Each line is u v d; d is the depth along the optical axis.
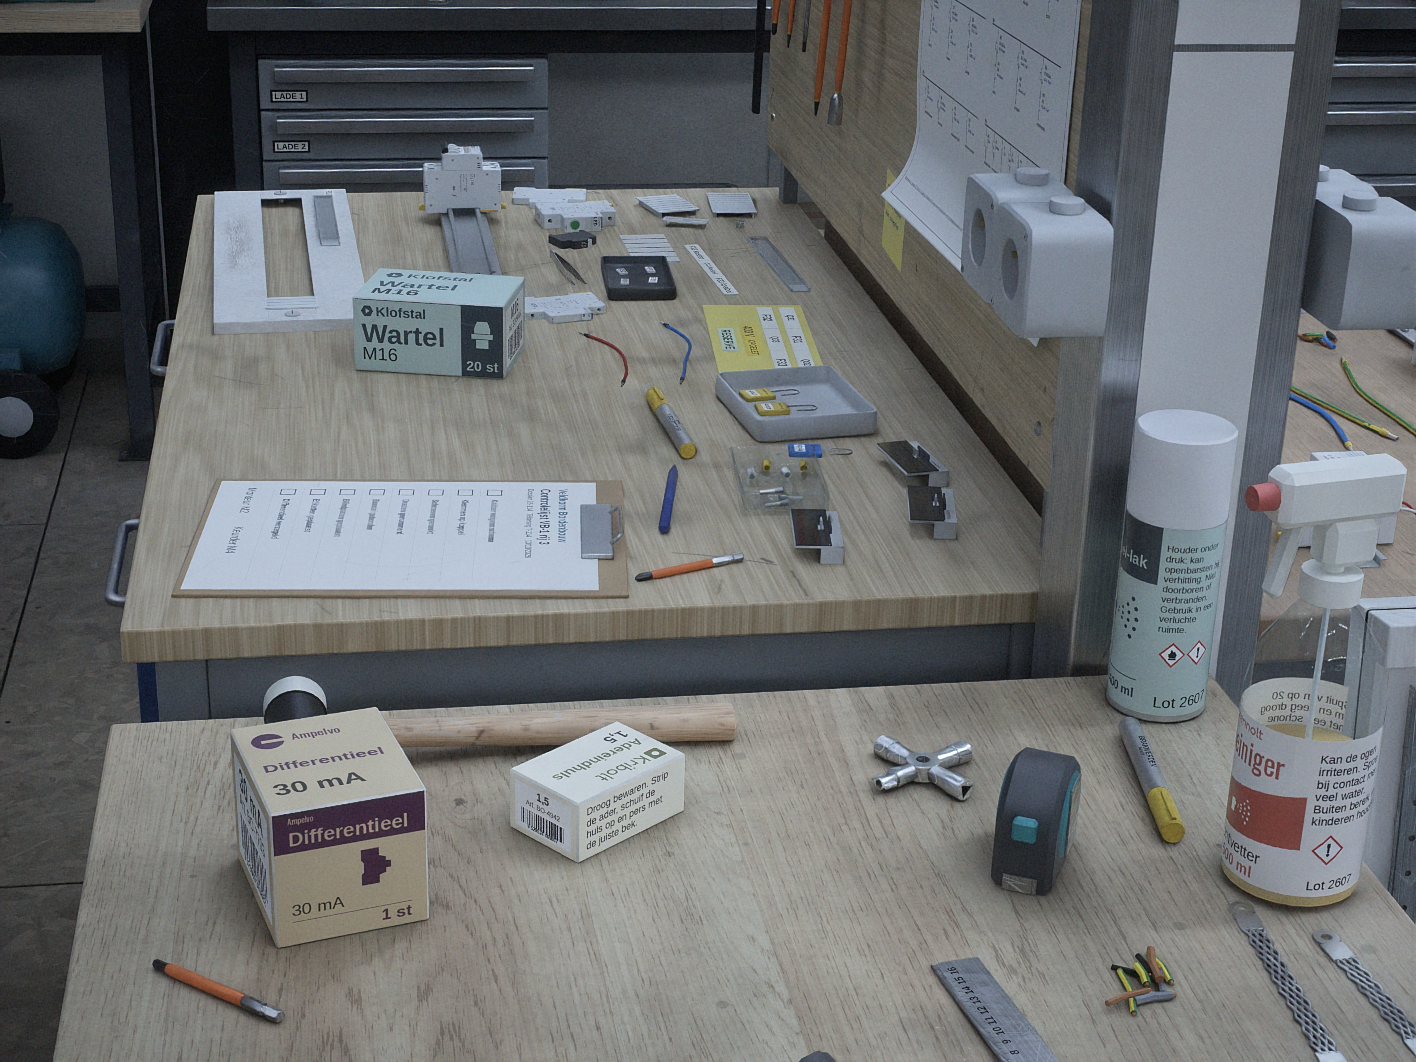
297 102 3.904
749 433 1.952
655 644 1.655
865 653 1.687
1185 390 1.517
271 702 1.436
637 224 2.577
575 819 1.316
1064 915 1.290
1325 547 1.243
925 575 1.681
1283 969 1.243
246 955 1.230
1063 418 1.574
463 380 2.059
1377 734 1.270
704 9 3.917
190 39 4.515
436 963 1.228
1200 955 1.256
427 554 1.682
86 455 4.291
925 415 2.007
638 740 1.386
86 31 3.908
